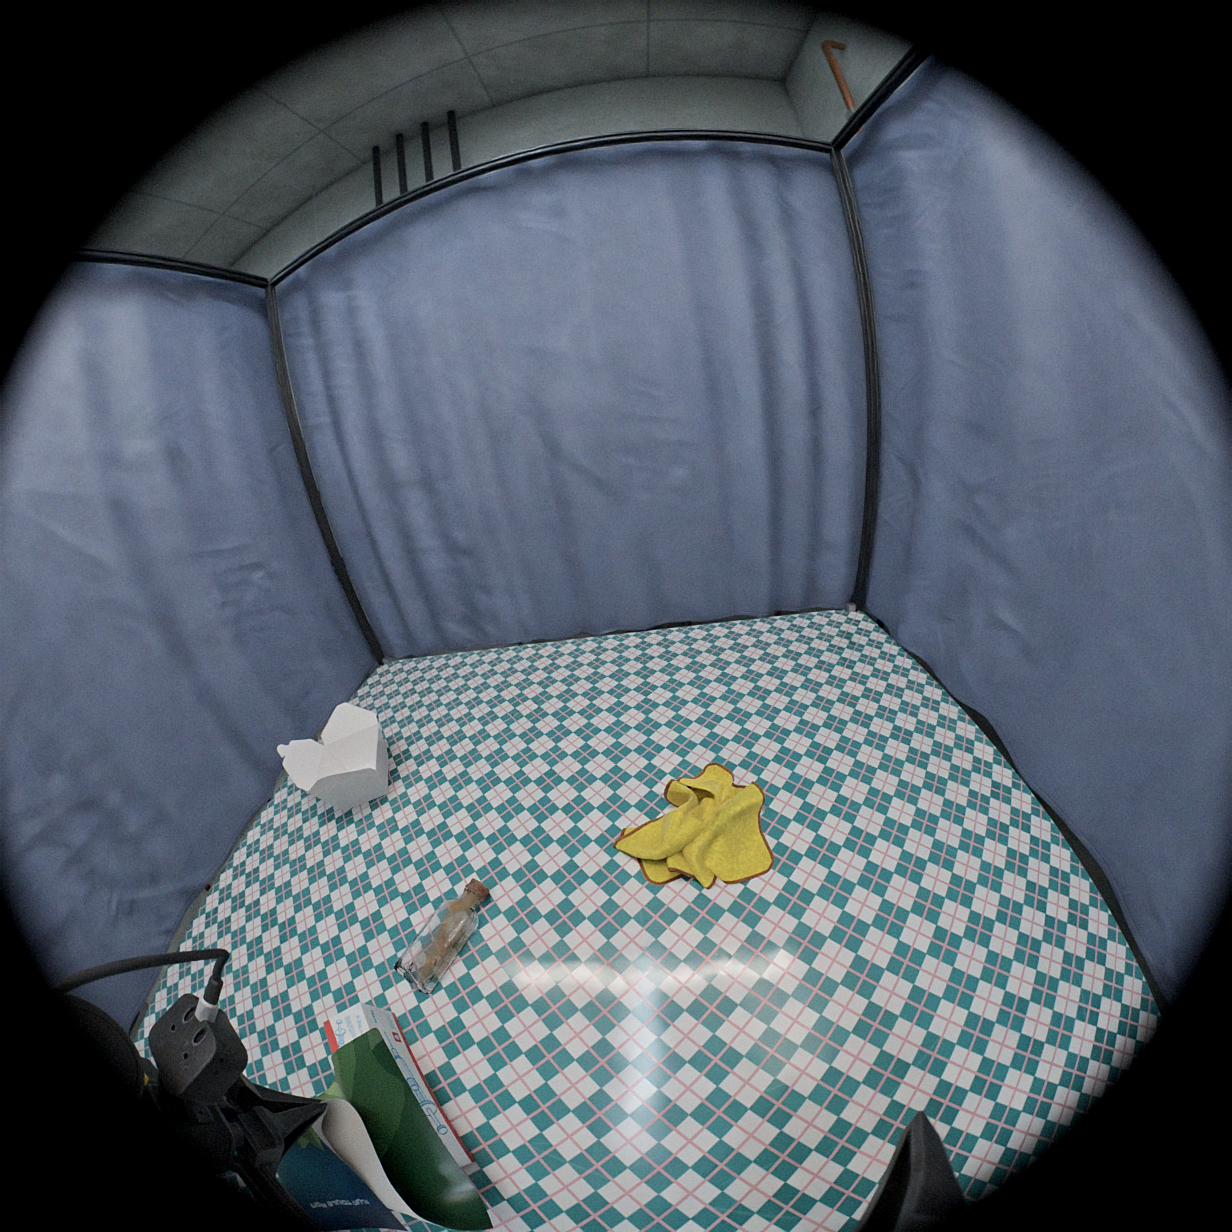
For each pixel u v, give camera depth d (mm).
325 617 703
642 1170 97
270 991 195
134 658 260
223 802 382
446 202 352
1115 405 108
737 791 403
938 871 259
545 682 703
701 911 303
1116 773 157
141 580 271
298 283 393
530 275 453
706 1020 209
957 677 450
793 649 668
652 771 479
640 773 479
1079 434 170
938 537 467
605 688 658
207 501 389
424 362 533
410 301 462
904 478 530
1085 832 184
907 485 526
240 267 627
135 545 257
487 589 788
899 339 406
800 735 483
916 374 400
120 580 232
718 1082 158
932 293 280
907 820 324
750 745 487
